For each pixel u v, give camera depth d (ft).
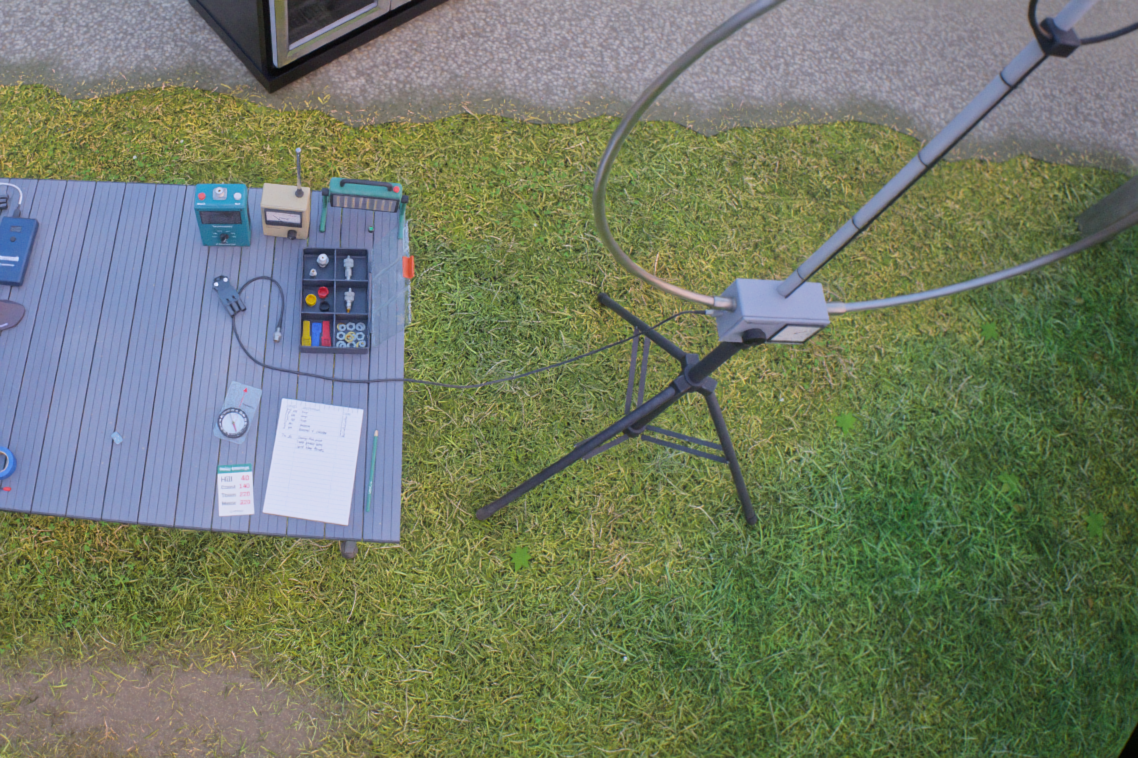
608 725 5.895
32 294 5.223
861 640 6.053
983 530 6.390
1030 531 6.335
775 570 6.387
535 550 6.579
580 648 6.206
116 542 6.744
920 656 5.943
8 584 6.578
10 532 6.797
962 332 7.307
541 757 5.831
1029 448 6.708
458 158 8.434
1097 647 5.805
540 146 8.479
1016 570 6.196
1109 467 6.554
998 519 6.424
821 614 6.179
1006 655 5.869
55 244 5.387
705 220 8.008
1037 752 5.445
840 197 8.092
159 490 4.615
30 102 8.970
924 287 7.546
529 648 6.230
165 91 8.965
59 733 6.024
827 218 7.976
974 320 7.358
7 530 6.805
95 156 8.590
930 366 7.160
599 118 8.633
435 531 6.709
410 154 8.473
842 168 8.264
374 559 6.607
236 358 4.977
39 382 4.939
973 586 6.170
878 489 6.634
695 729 5.844
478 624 6.329
